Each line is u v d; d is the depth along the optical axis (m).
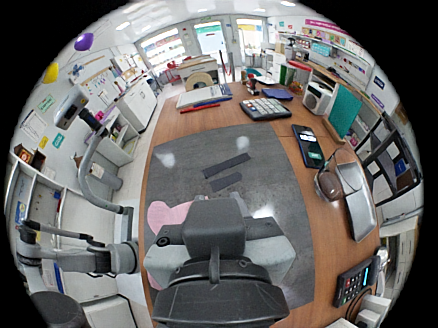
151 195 0.268
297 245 0.176
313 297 0.128
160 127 0.360
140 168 1.562
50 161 0.420
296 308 0.130
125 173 1.618
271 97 0.311
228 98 0.341
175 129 0.335
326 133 0.236
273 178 0.226
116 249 0.229
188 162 0.277
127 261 0.243
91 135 0.912
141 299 0.314
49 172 0.417
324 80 0.686
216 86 0.391
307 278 0.148
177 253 0.053
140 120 1.651
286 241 0.051
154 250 0.055
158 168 0.291
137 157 1.670
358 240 0.124
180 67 0.812
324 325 0.080
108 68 0.807
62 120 0.067
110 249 0.228
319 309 0.110
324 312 0.100
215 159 0.265
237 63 2.474
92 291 0.553
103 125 0.197
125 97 1.163
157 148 0.319
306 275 0.151
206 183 0.249
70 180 0.768
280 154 0.240
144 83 1.575
